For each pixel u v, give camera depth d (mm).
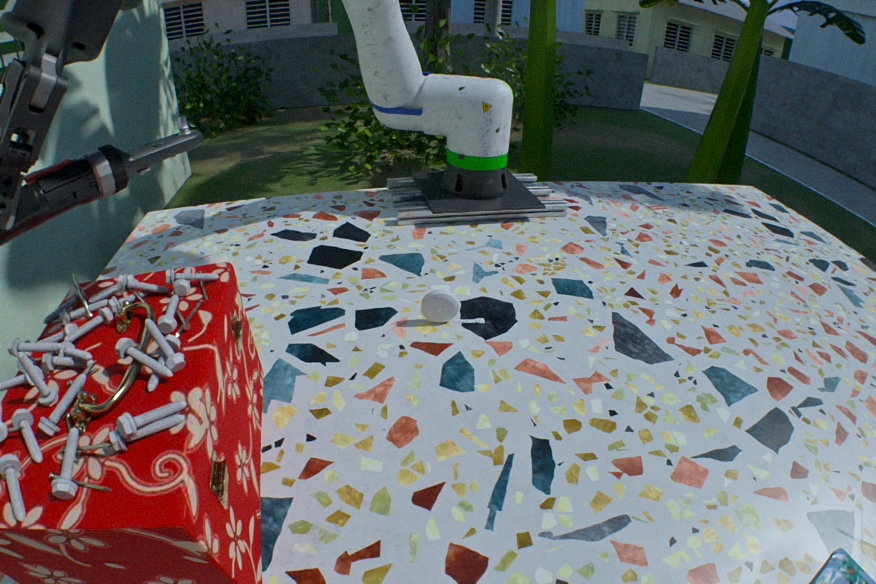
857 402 487
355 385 529
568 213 978
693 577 324
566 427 482
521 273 754
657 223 963
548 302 685
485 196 924
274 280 716
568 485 418
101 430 250
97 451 236
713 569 327
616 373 555
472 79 833
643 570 336
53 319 344
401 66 773
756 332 629
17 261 1278
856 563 294
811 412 481
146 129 2513
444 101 833
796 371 550
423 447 458
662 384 537
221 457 302
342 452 448
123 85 2138
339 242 829
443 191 961
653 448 453
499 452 454
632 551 353
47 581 222
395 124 909
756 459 428
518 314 657
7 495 194
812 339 613
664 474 423
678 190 1176
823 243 955
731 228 975
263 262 764
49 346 285
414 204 970
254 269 743
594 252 828
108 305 368
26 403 258
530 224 919
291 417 483
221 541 256
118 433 234
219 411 321
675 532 365
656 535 365
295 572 335
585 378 547
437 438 468
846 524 338
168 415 262
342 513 388
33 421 246
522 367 563
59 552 200
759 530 354
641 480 419
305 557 348
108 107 1984
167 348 302
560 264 784
